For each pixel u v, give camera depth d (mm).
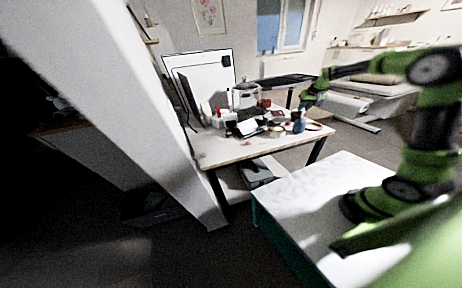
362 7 3034
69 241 1034
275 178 1126
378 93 1288
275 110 923
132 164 974
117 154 885
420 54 255
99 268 886
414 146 300
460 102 236
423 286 65
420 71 253
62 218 1191
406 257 76
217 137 728
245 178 1016
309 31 3112
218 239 960
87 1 183
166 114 399
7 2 166
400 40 2759
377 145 1590
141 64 360
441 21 2303
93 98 256
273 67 3277
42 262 940
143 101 285
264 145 638
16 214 1264
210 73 829
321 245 425
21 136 2051
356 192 467
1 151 1774
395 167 1320
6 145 1846
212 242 948
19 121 2112
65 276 868
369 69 343
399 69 283
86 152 813
